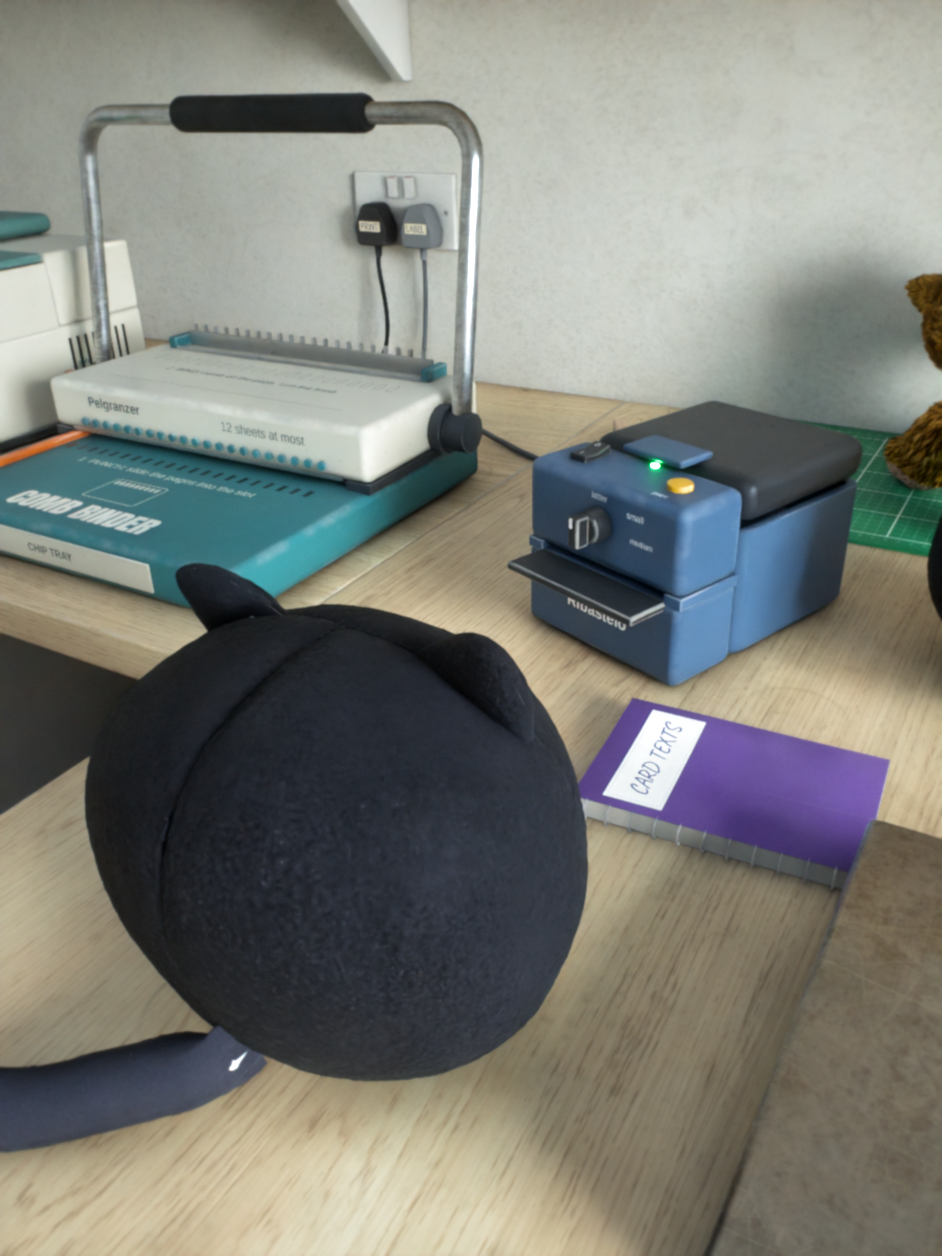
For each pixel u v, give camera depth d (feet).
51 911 1.619
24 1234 1.167
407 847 1.030
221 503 2.739
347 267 4.387
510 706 1.119
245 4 4.094
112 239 3.828
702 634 2.105
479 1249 1.139
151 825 1.097
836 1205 1.012
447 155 3.936
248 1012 1.116
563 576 2.167
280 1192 1.203
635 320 3.839
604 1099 1.300
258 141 4.341
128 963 1.520
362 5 3.536
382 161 4.087
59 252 3.617
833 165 3.283
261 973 1.063
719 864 1.674
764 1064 1.339
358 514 2.738
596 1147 1.243
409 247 4.060
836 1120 1.093
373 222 4.089
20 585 2.667
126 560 2.509
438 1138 1.258
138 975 1.499
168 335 5.096
